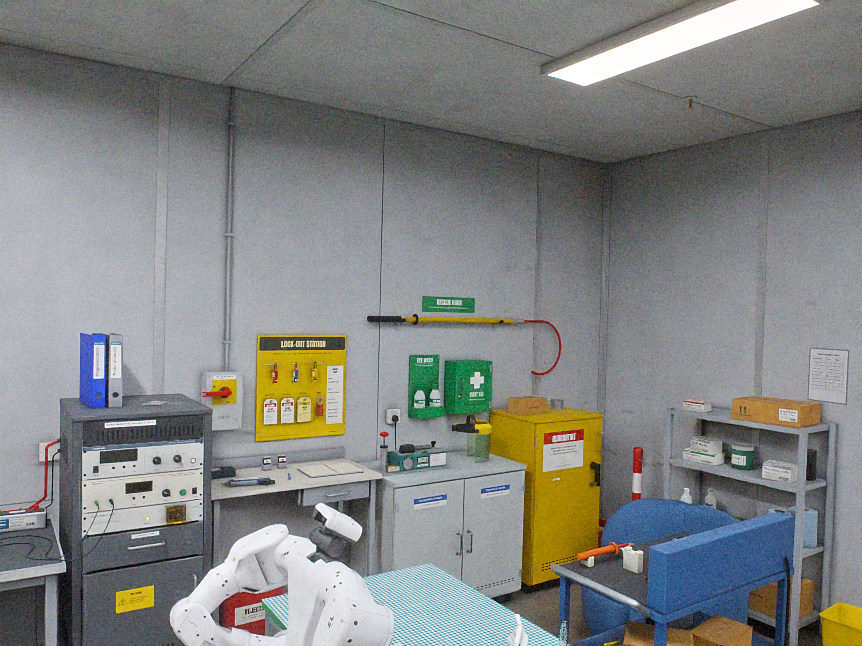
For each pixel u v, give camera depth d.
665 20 2.611
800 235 4.002
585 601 3.705
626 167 5.118
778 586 2.591
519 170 4.778
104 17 2.758
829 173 3.861
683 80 3.349
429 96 3.719
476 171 4.570
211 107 3.587
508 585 4.128
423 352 4.378
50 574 2.544
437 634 2.288
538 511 4.295
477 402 4.464
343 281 4.048
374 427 4.194
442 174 4.418
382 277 4.194
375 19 2.739
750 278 4.269
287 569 1.745
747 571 2.403
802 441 3.613
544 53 3.056
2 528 2.896
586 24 2.733
